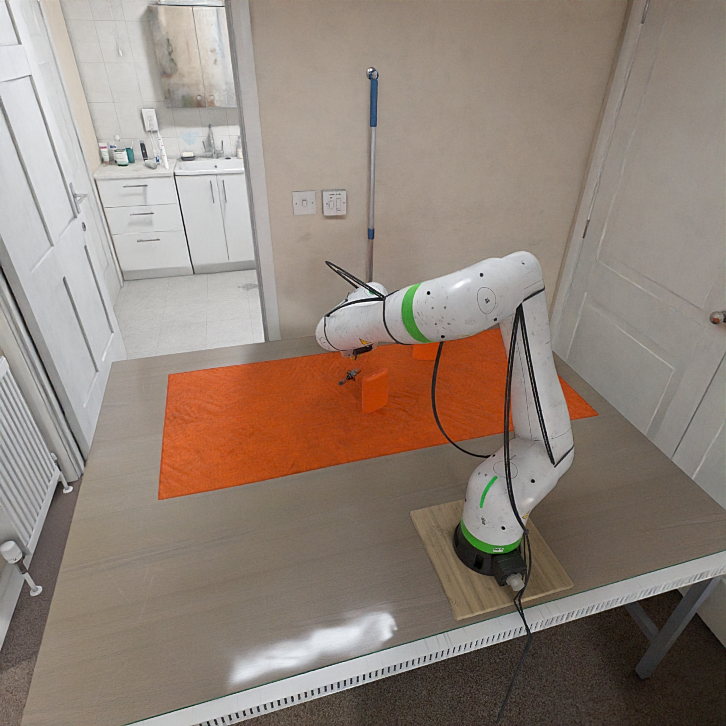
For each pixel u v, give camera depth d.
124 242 3.810
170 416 1.520
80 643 0.963
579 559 1.133
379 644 0.971
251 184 1.747
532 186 2.033
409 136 1.800
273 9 1.494
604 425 1.519
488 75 1.752
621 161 1.859
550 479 1.036
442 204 1.978
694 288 1.630
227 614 1.015
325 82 1.636
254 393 1.622
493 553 1.053
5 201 1.823
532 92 1.823
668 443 1.813
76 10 3.324
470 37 1.670
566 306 2.295
